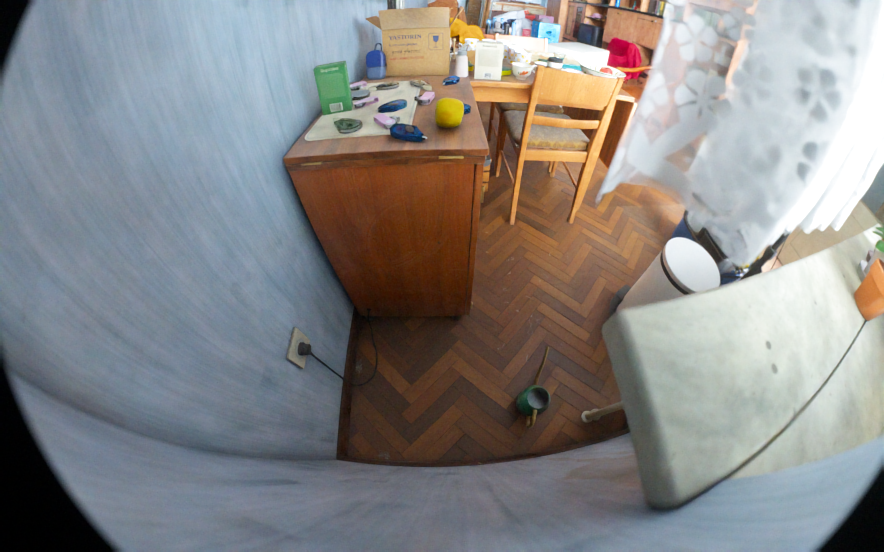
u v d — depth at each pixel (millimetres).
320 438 555
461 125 622
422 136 557
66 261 78
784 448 66
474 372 927
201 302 288
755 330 144
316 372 633
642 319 166
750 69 101
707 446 92
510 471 426
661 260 825
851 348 91
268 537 59
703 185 160
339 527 104
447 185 609
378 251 751
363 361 929
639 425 124
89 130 102
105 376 95
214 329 306
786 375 107
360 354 949
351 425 744
